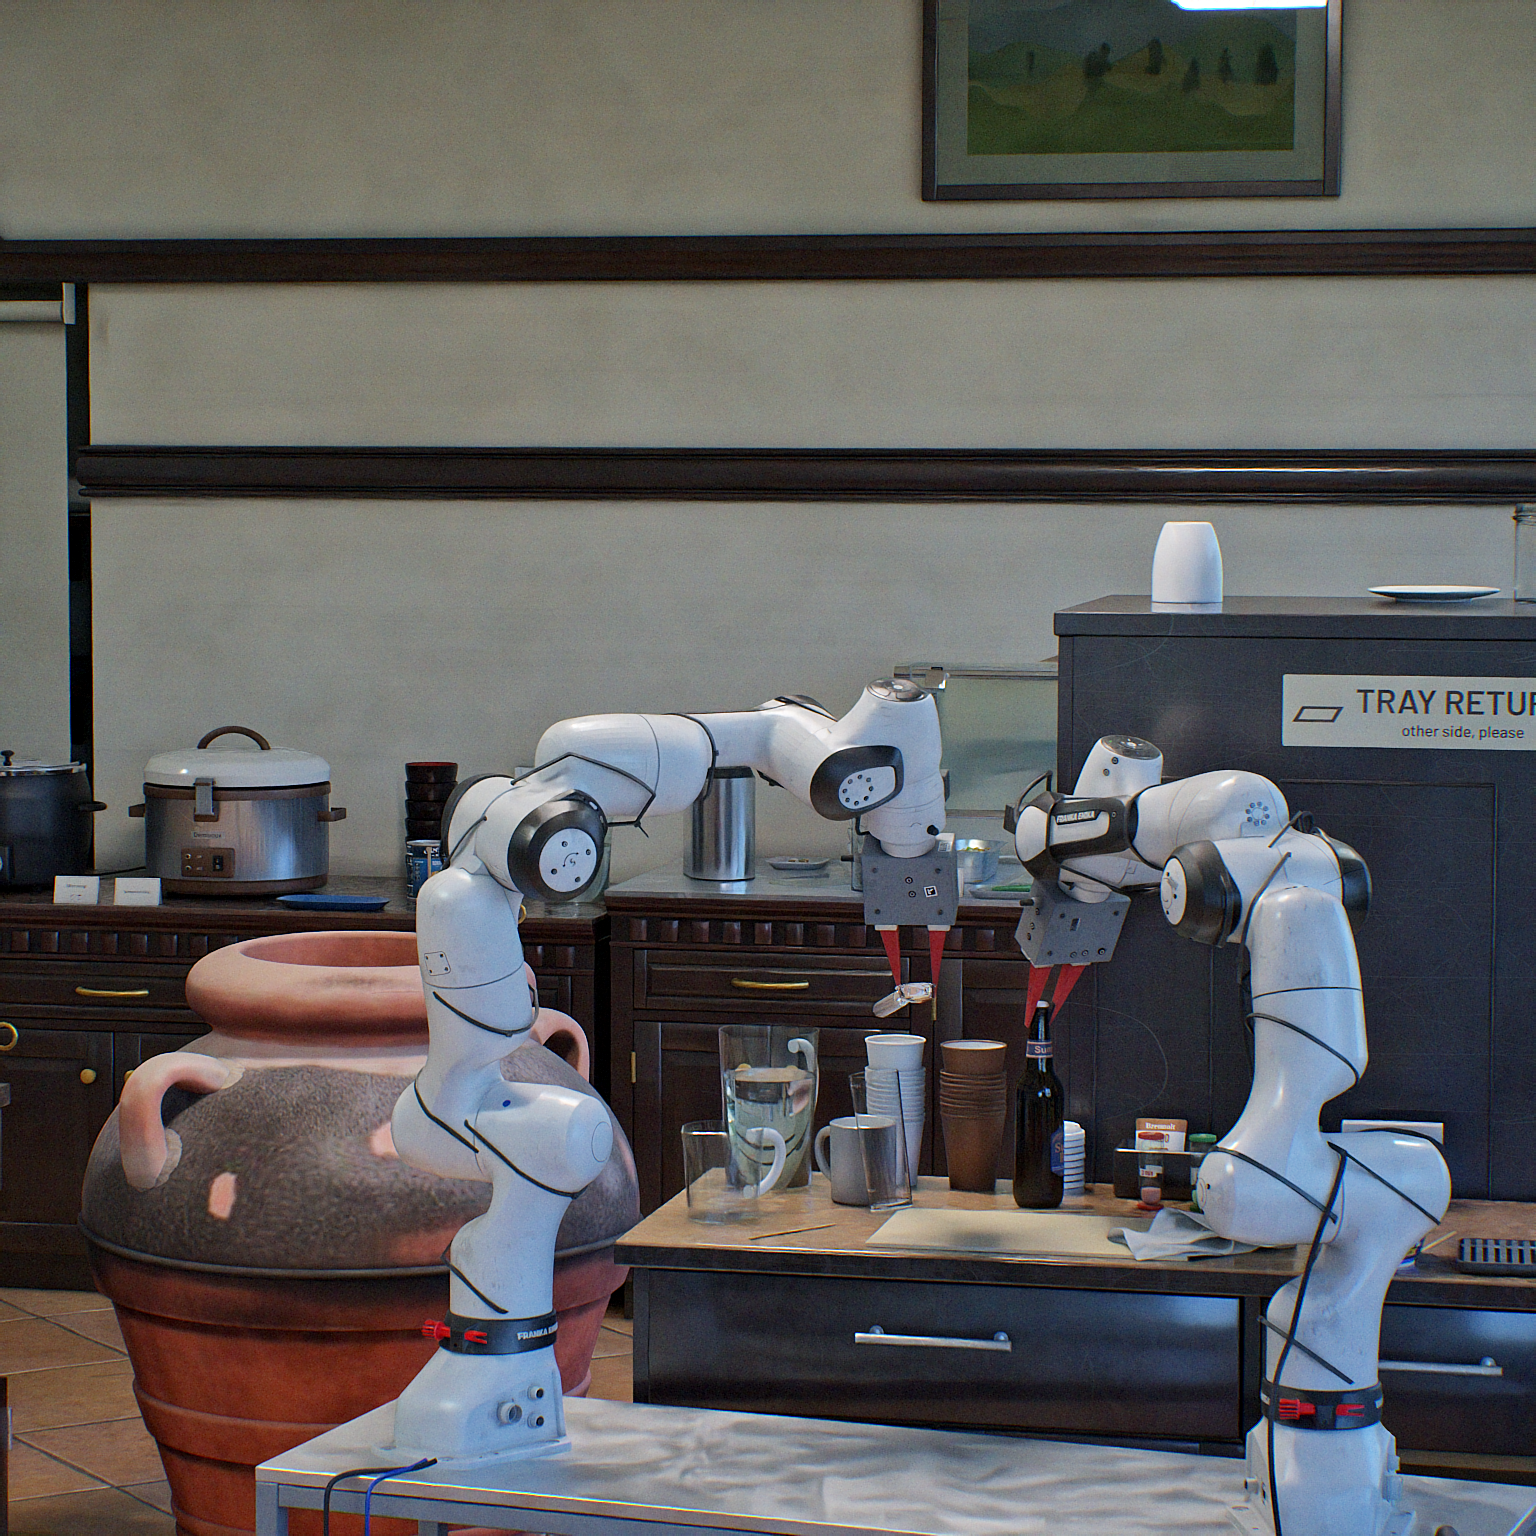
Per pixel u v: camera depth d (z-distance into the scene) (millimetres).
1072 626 5347
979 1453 4740
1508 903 5254
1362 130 8884
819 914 8569
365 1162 6232
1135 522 9050
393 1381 6287
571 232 9274
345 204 9382
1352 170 8895
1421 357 8892
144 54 9458
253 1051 6420
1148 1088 5371
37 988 8994
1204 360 8992
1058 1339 4906
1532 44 8795
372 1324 6233
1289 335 8949
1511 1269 4797
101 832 9622
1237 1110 5348
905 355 9132
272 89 9399
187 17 9429
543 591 9350
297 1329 6240
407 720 9442
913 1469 4668
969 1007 8538
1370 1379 4427
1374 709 5270
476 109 9300
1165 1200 5254
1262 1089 4434
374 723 9459
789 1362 4979
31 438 9568
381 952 6764
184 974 8917
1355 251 8855
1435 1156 4432
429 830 9207
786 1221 5113
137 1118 6307
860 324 9149
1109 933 5120
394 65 9333
